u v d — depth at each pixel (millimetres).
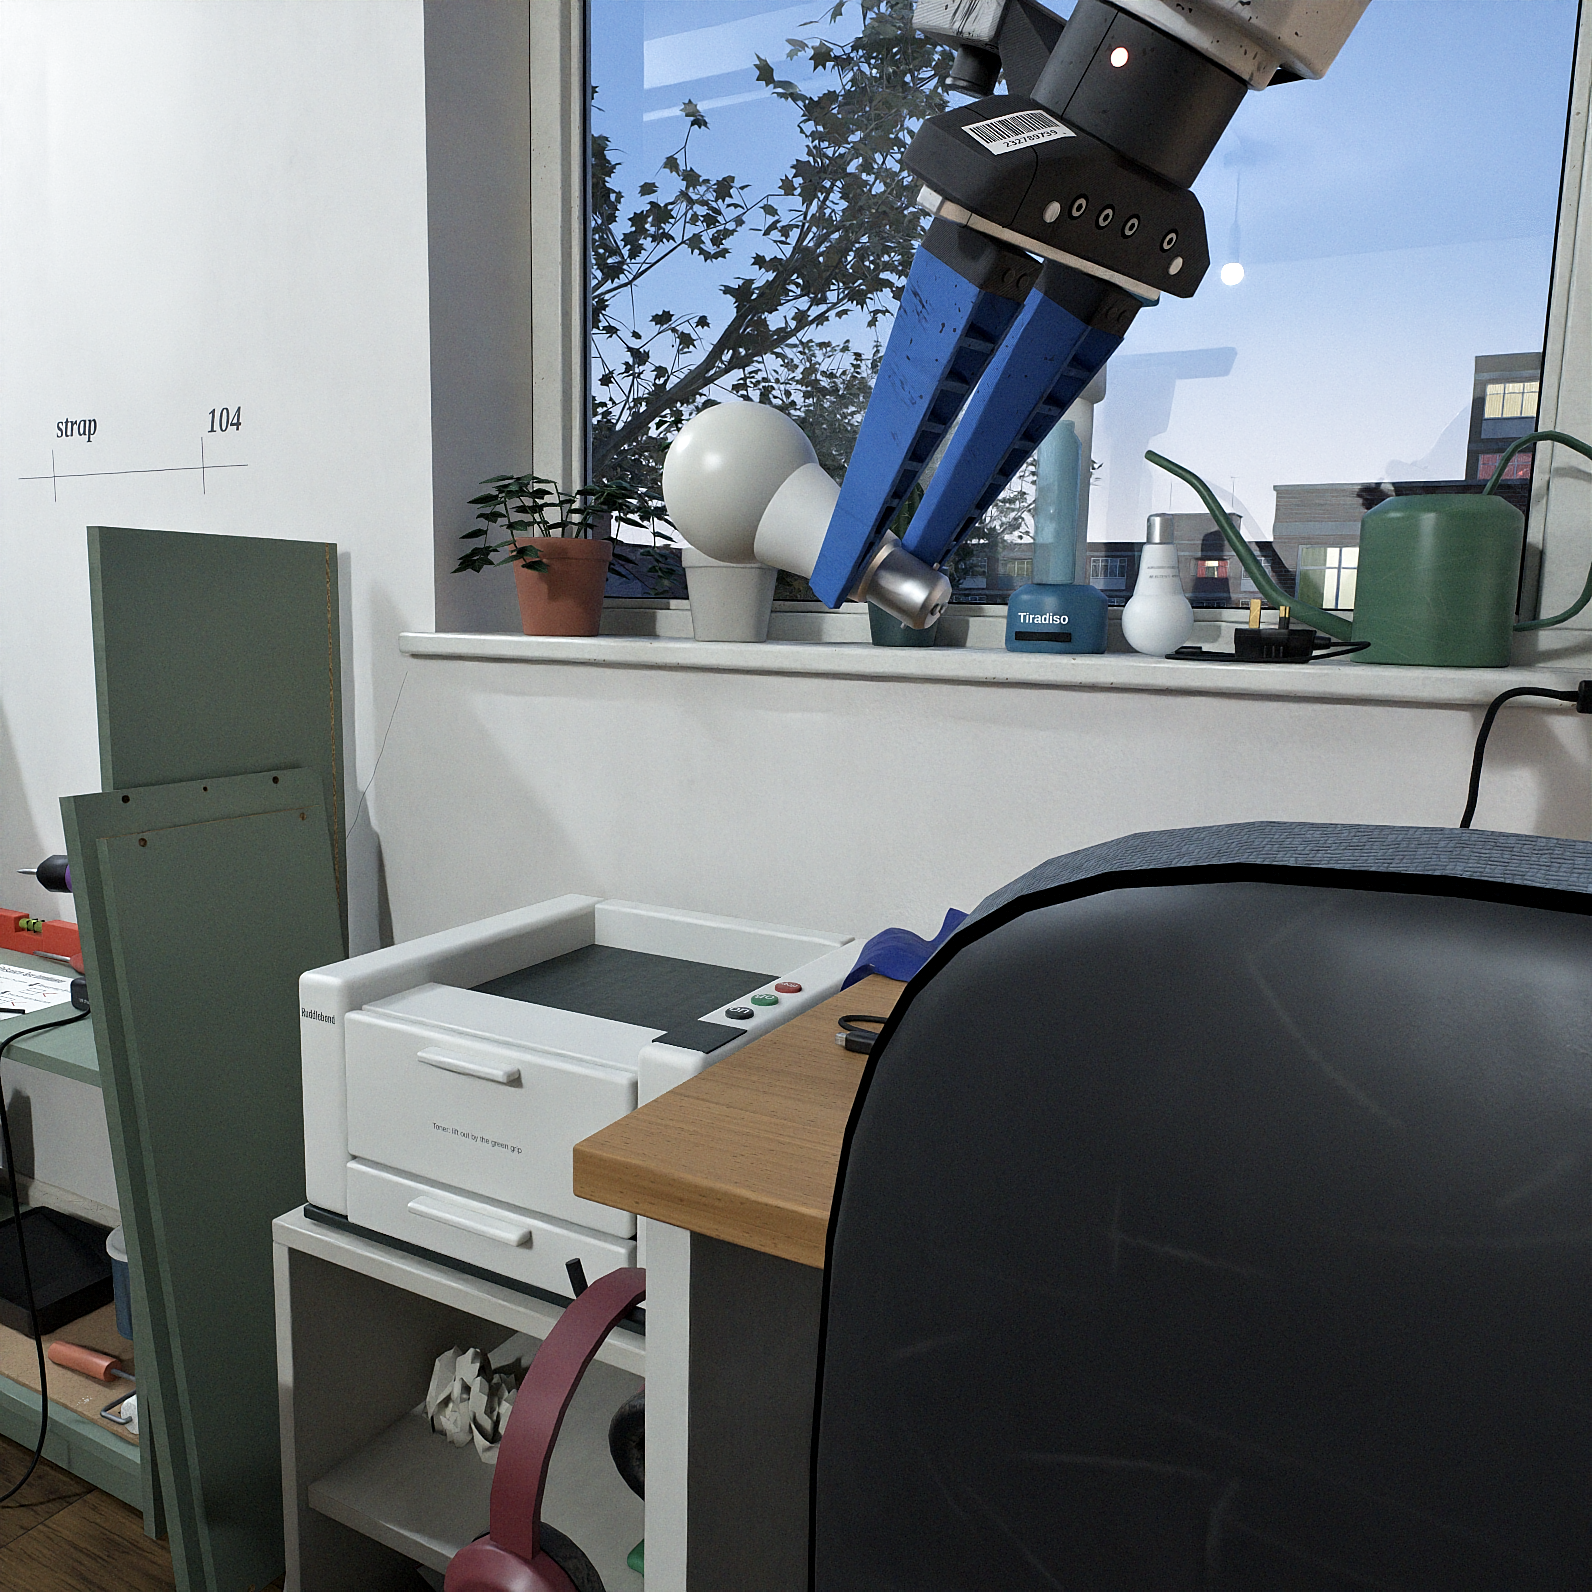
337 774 1441
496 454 1447
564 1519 979
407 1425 1086
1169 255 396
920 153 350
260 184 1434
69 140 1582
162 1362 1192
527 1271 860
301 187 1404
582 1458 1049
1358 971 181
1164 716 1023
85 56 1549
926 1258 250
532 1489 597
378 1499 996
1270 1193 187
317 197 1395
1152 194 373
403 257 1346
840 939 1071
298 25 1379
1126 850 227
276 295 1442
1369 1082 178
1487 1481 168
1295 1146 185
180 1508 1199
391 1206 917
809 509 449
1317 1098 183
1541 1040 164
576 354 1475
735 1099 612
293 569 1363
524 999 1012
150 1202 1187
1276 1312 186
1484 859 181
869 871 1166
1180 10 331
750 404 459
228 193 1460
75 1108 1821
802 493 450
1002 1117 230
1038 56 378
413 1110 897
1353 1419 180
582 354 1479
